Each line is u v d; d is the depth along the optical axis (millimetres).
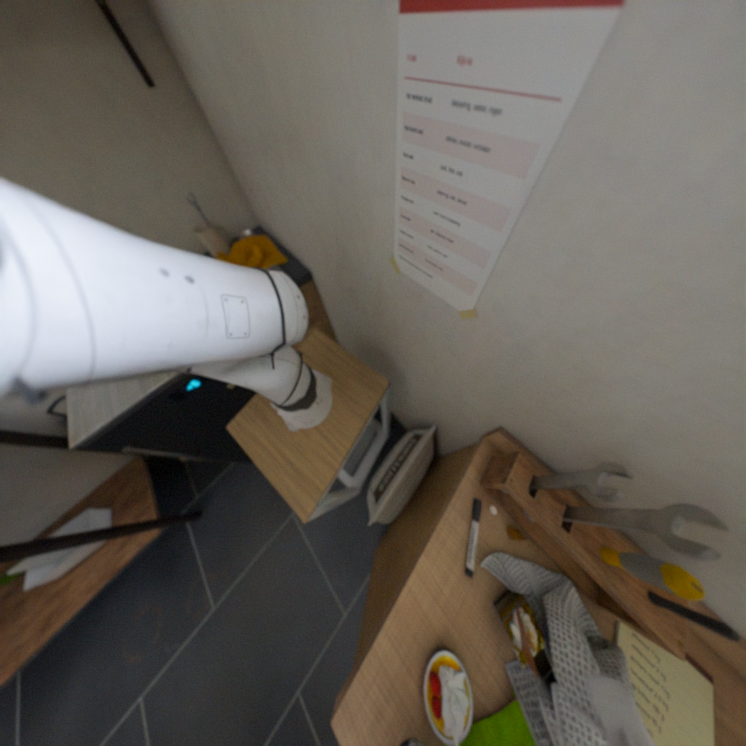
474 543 388
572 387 267
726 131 109
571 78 135
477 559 389
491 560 385
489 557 371
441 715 273
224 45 394
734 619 283
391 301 489
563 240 188
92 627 957
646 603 274
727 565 247
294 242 778
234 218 931
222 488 1231
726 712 297
